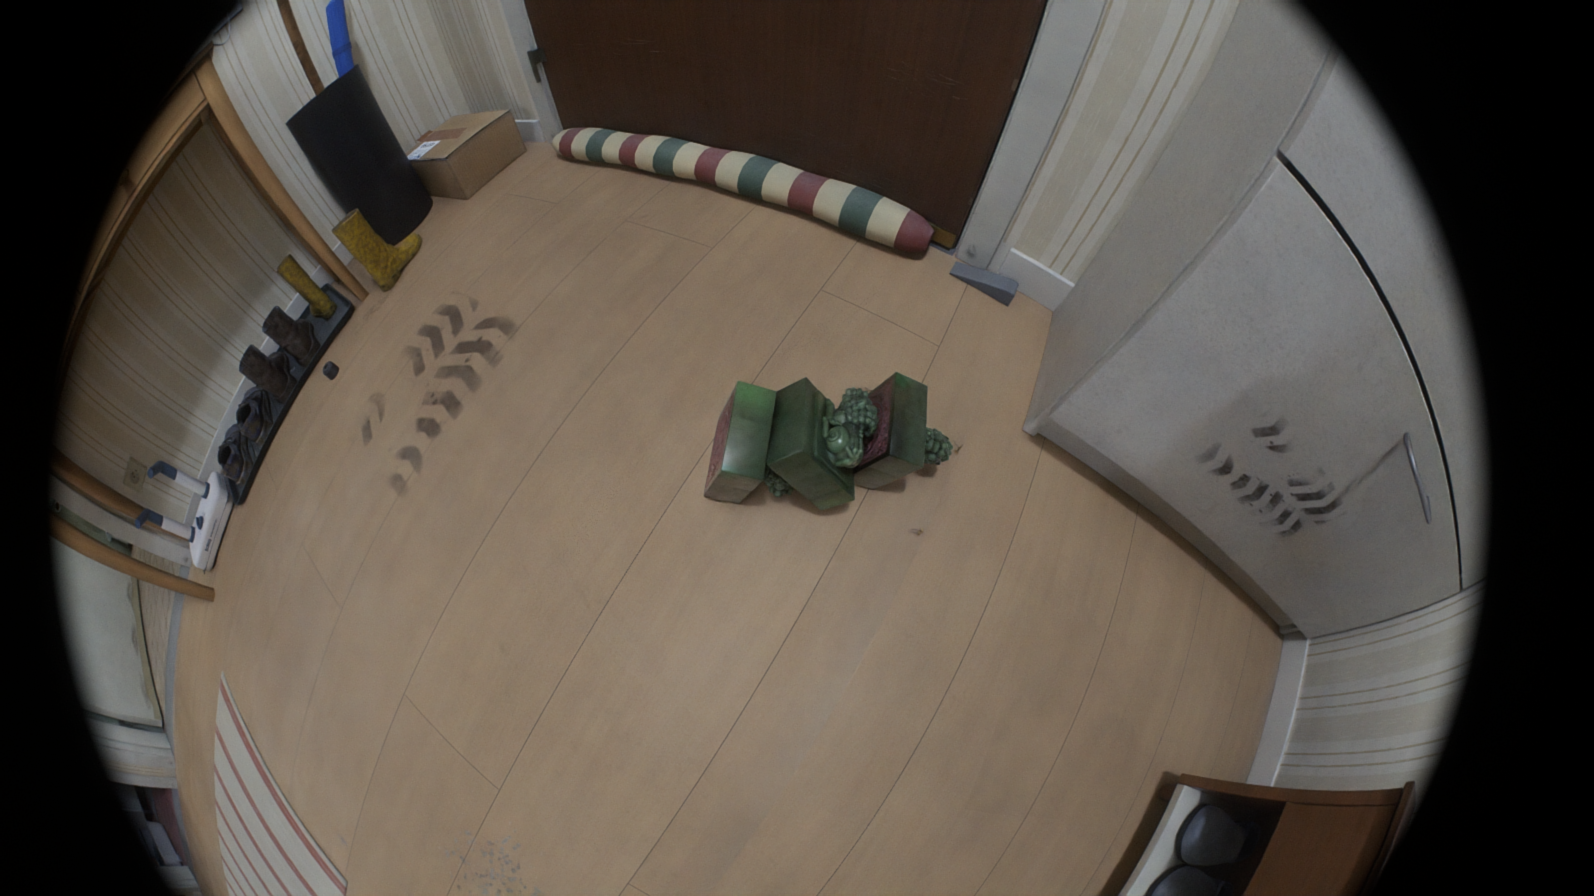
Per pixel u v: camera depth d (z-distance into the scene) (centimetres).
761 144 64.5
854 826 40.4
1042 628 47.2
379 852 34.0
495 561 49.6
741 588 49.1
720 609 48.3
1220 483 35.1
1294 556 30.8
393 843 35.2
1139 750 40.9
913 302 62.0
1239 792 22.9
